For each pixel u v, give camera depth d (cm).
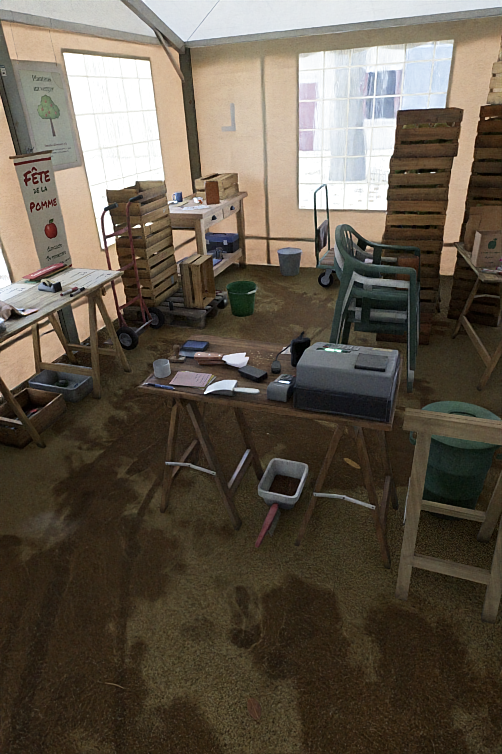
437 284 351.7
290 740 148.4
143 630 182.3
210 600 191.9
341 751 145.2
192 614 187.0
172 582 200.0
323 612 184.9
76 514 236.8
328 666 167.2
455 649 170.0
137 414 311.8
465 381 326.2
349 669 165.9
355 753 144.6
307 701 157.8
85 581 202.7
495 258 295.0
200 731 151.8
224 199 501.4
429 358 357.1
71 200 382.5
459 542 210.2
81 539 222.8
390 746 145.7
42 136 344.1
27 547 220.3
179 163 533.1
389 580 195.5
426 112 303.6
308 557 207.4
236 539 218.1
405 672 164.1
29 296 294.7
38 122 339.1
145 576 203.3
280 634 178.1
